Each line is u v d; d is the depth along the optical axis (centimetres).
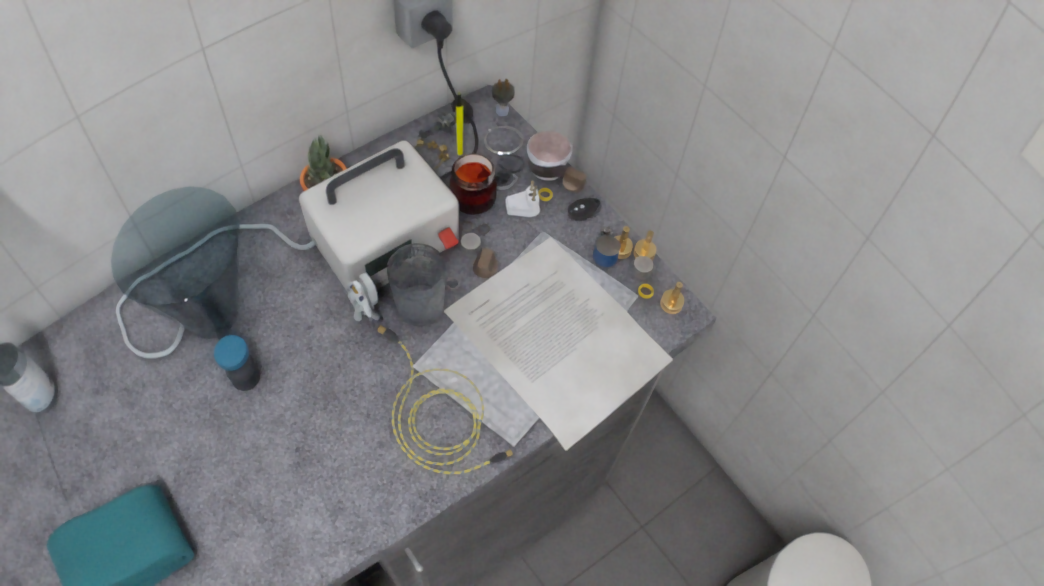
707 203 144.8
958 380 106.1
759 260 139.4
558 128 164.7
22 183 85.7
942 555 127.0
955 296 99.6
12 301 98.1
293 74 106.5
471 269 116.1
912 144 94.1
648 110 145.5
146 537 84.8
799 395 148.7
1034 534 101.2
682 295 113.2
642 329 111.7
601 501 189.2
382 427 102.0
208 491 95.4
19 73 74.1
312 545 92.6
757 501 186.1
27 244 93.3
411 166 112.2
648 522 186.5
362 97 119.8
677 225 157.8
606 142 164.9
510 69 138.5
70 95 82.2
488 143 129.9
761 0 104.8
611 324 111.4
